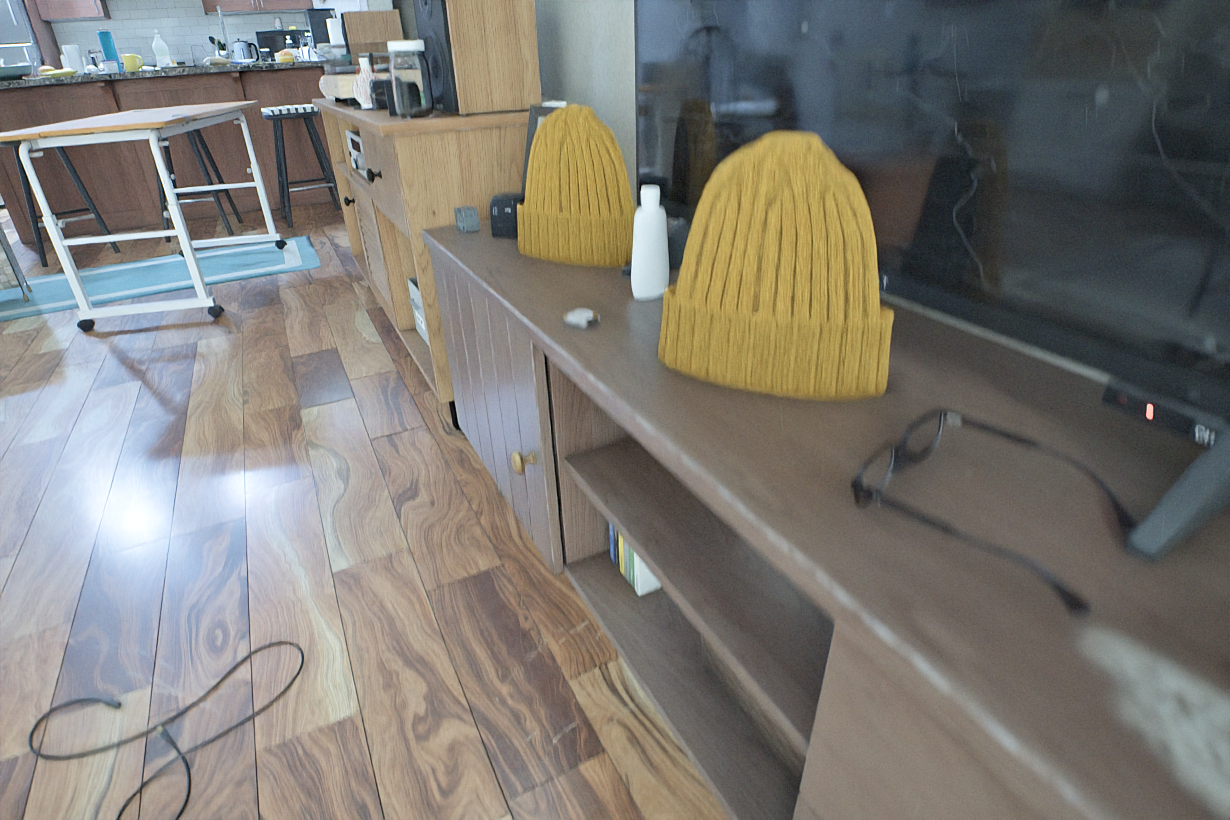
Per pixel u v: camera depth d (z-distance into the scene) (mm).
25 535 1332
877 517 433
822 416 554
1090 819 258
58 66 5082
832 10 603
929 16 520
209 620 1120
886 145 591
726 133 789
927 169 560
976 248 538
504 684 997
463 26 1228
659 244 802
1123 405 461
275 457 1590
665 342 647
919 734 351
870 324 549
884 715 374
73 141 2193
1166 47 385
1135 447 499
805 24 637
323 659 1044
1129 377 457
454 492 1446
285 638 1083
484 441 1203
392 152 1298
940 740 338
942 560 395
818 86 643
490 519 1359
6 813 812
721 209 556
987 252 530
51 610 1140
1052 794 272
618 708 956
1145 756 277
